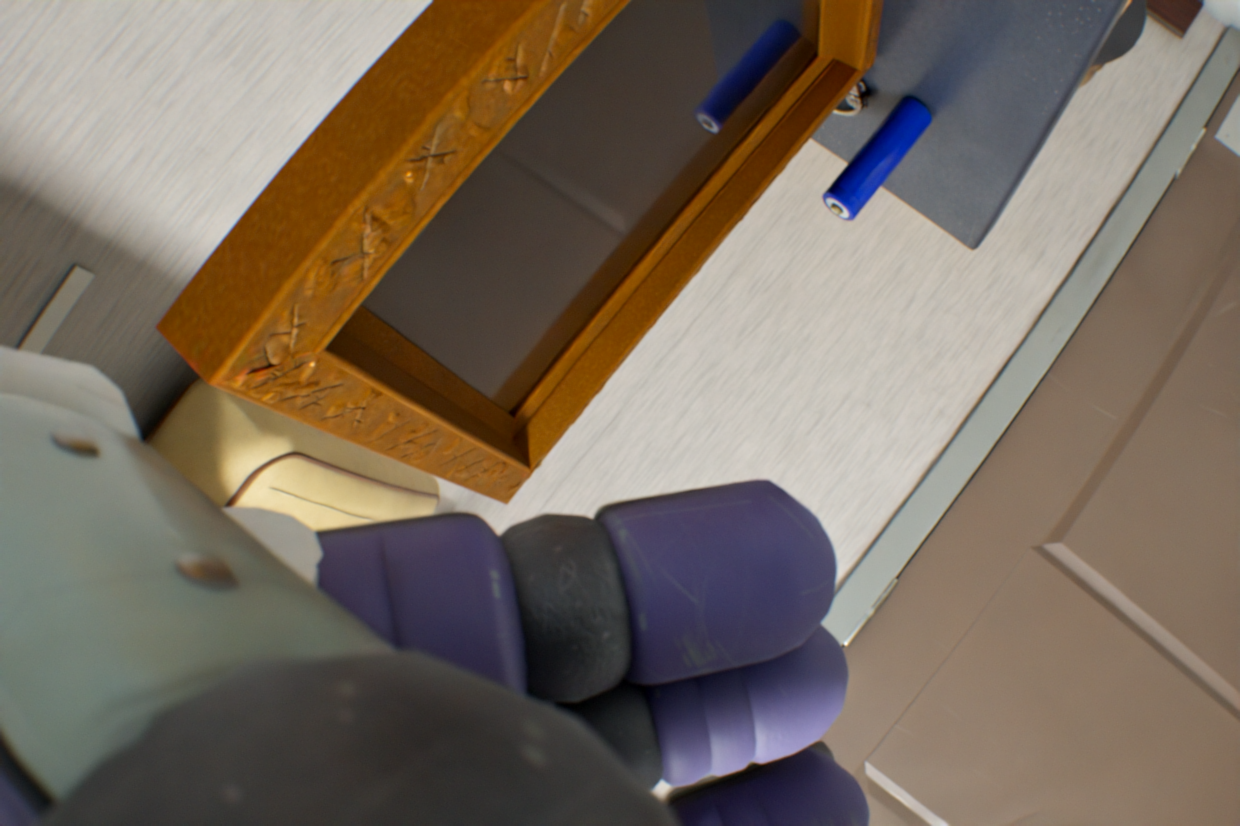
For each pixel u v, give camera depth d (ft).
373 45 1.596
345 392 0.684
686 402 3.698
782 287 3.731
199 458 1.608
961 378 3.577
